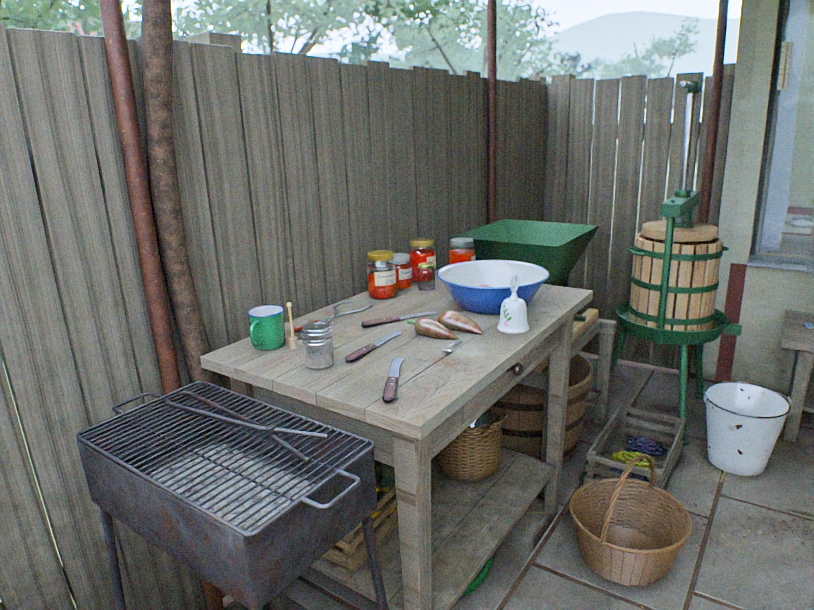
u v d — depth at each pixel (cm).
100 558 121.0
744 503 185.1
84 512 116.7
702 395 258.5
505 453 185.6
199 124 127.3
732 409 215.7
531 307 152.1
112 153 111.3
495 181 241.6
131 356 121.1
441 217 218.1
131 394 122.3
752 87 233.0
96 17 456.3
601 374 233.5
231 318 142.2
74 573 116.4
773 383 259.0
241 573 76.0
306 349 116.5
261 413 110.7
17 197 98.3
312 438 103.5
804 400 222.2
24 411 104.3
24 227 100.0
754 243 257.7
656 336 220.7
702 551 165.6
